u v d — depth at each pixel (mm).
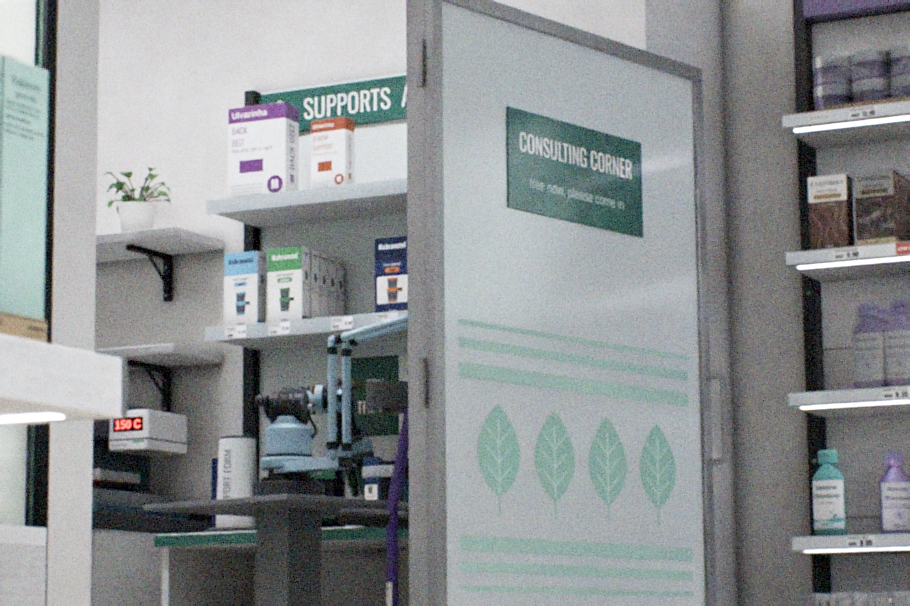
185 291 6128
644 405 4728
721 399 4860
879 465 5188
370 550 5746
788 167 5417
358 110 5929
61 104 3274
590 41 4713
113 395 1164
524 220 4494
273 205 5732
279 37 6107
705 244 4949
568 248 4592
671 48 5218
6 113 1160
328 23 6044
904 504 5065
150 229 5915
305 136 6006
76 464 3237
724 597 5239
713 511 4860
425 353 4257
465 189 4368
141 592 5597
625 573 4614
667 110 4911
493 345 4378
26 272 1163
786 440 5326
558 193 4581
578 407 4559
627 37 5097
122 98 6308
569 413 4534
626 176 4764
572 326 4573
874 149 5297
